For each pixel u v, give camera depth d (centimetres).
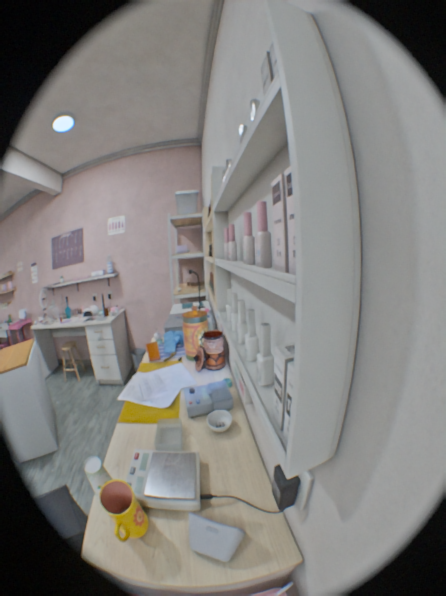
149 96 139.9
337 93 11.9
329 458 17.5
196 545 22.8
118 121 159.7
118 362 225.5
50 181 172.8
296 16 9.5
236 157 29.0
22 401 76.9
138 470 38.0
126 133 190.3
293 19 9.6
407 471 7.7
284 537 25.8
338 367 15.4
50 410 127.2
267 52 14.8
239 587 20.3
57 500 41.8
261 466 45.6
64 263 231.6
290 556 21.2
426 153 6.2
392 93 6.9
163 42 79.1
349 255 14.1
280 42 10.1
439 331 7.2
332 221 13.3
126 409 64.6
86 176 222.2
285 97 11.6
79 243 235.5
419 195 7.8
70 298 243.2
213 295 101.2
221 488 39.5
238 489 39.2
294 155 12.2
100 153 208.7
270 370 30.7
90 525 19.6
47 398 130.5
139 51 78.9
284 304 29.0
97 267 250.5
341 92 12.0
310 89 11.4
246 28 29.8
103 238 247.0
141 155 241.8
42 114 70.1
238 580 17.3
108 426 156.6
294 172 12.6
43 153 124.7
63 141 134.5
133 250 261.6
